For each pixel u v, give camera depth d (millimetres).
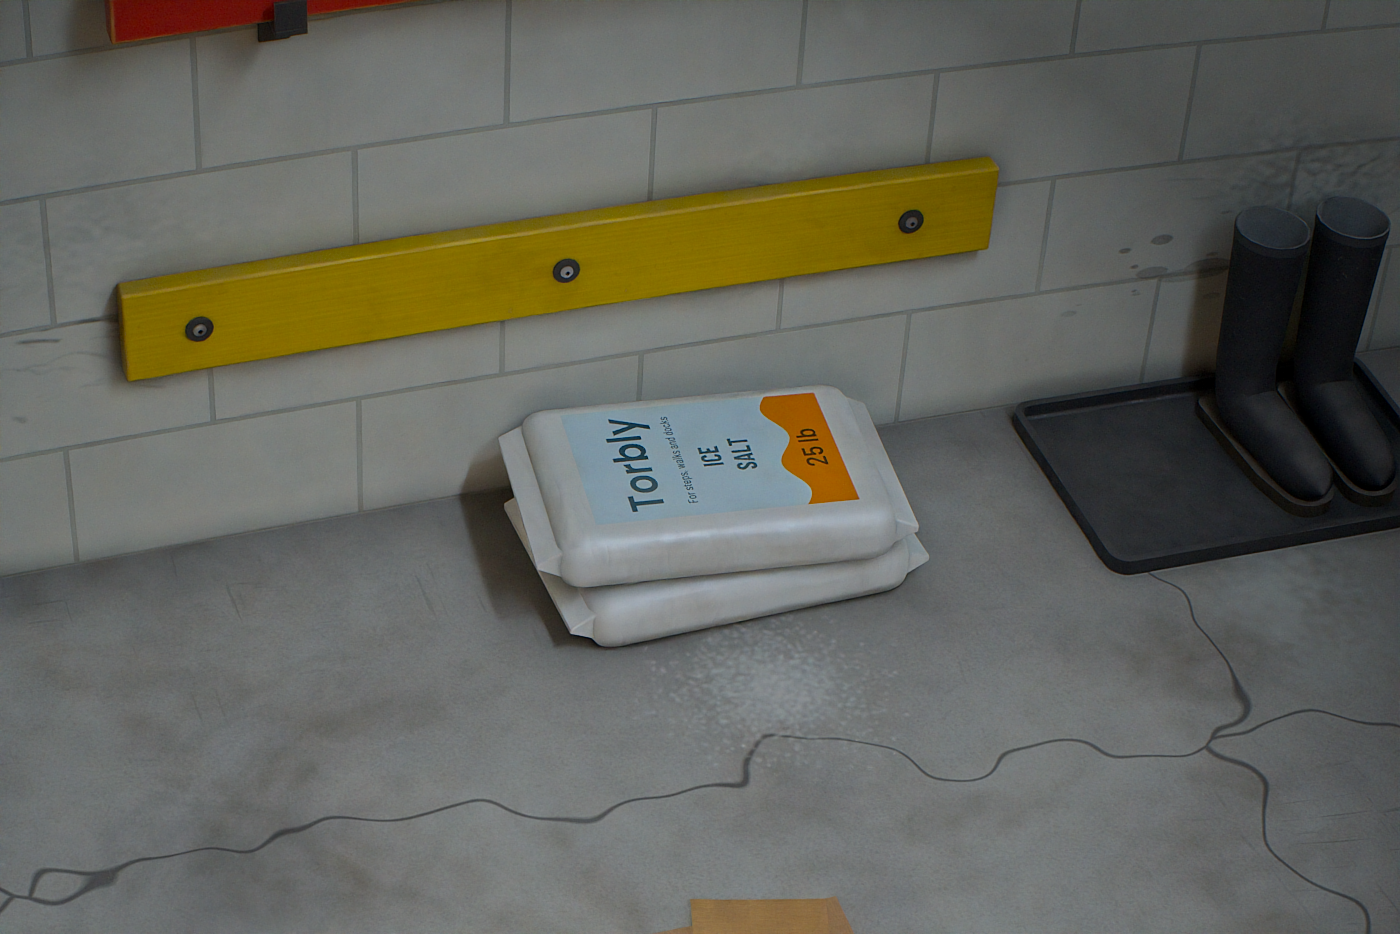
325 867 3812
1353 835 3872
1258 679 4077
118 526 4186
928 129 4081
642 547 3993
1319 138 4277
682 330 4218
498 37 3792
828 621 4144
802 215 4085
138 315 3901
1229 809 3902
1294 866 3831
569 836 3854
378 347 4093
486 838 3850
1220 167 4267
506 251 3993
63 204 3789
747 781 3926
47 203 3781
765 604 4103
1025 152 4154
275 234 3915
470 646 4100
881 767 3947
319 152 3843
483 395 4203
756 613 4114
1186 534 4280
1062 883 3806
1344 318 4302
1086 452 4406
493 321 4072
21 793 3898
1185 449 4418
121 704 4015
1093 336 4437
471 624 4131
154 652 4086
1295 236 4242
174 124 3751
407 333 4045
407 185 3917
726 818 3879
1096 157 4194
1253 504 4331
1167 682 4070
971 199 4143
